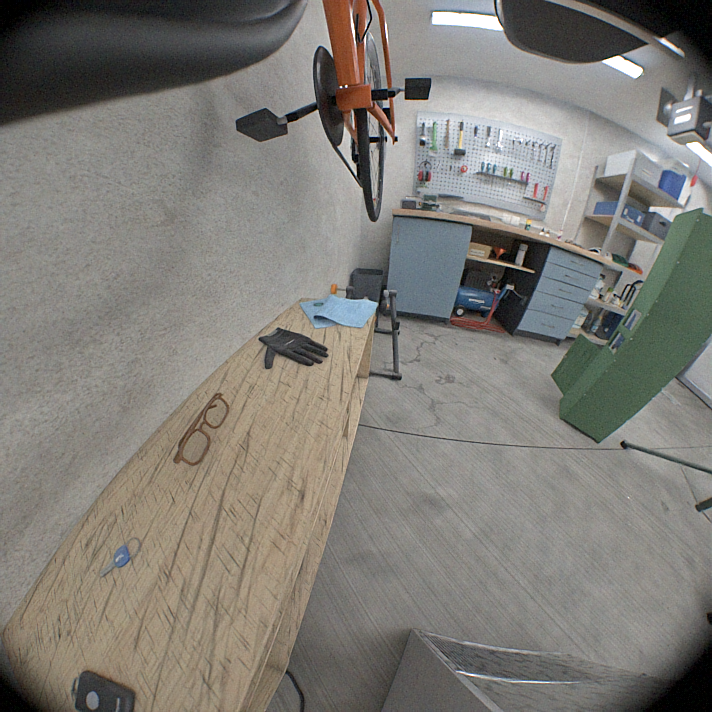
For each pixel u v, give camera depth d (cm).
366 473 60.9
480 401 85.0
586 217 92.0
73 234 10.1
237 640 6.9
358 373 91.8
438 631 21.0
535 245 106.6
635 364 35.6
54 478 9.1
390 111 38.1
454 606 25.3
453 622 22.1
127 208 15.1
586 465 46.6
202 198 25.9
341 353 43.8
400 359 115.4
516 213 121.0
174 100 12.5
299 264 70.1
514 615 18.9
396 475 59.7
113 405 18.2
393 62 64.5
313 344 45.2
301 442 25.8
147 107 10.2
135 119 10.0
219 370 38.8
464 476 56.4
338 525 46.8
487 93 67.3
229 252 36.6
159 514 15.0
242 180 32.9
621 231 77.6
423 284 139.9
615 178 53.0
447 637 18.7
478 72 55.5
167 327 26.4
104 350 16.8
